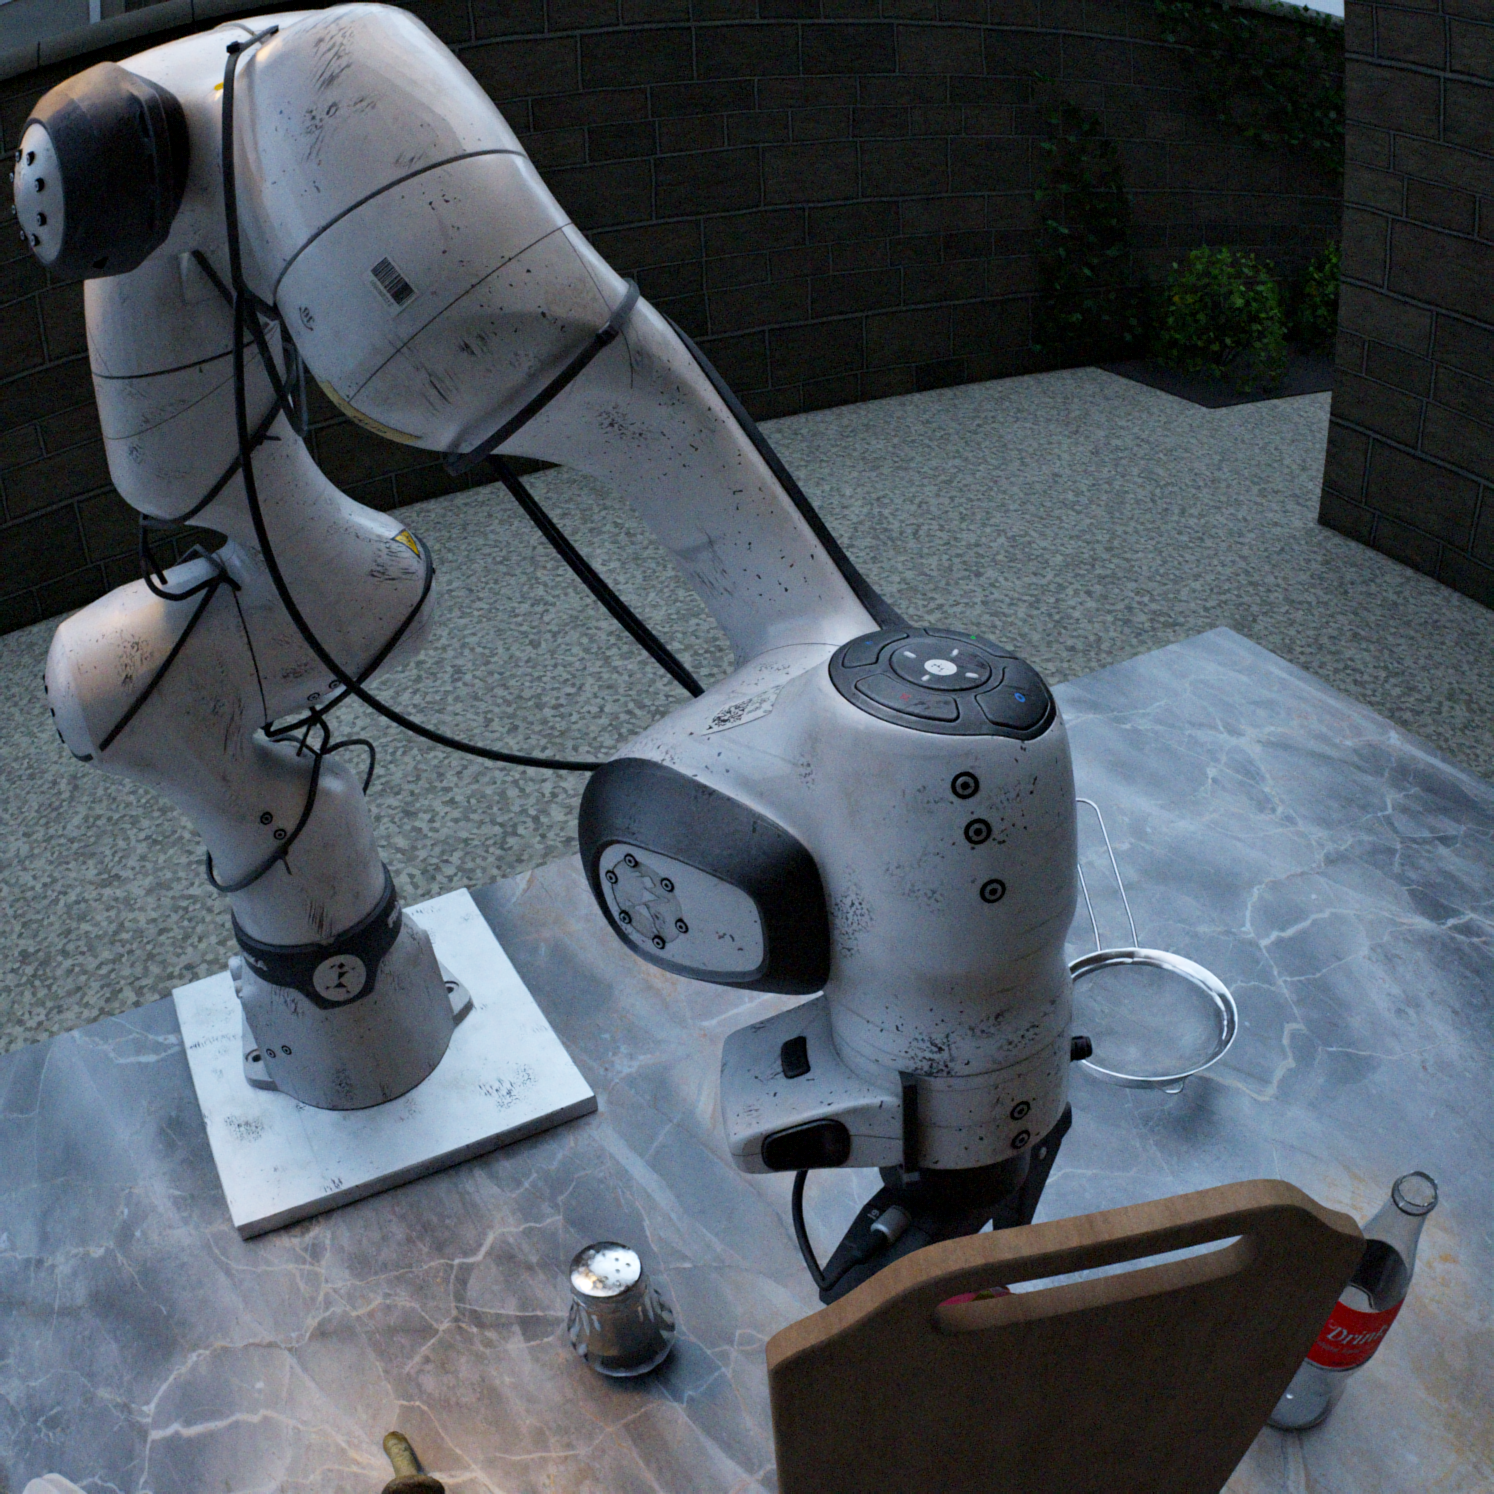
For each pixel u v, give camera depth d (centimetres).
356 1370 65.7
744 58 417.3
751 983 42.0
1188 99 525.5
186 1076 86.6
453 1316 69.7
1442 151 296.8
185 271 51.0
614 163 416.1
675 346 46.4
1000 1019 40.7
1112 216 538.8
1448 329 324.7
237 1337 66.9
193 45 40.7
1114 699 128.8
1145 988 89.7
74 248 40.7
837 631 49.9
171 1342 65.9
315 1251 73.4
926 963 39.1
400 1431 62.2
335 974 77.4
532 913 103.0
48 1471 55.4
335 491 67.8
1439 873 101.5
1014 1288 70.6
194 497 58.5
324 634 67.6
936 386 537.2
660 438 47.6
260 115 37.0
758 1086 45.1
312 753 75.1
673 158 426.2
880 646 39.8
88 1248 71.5
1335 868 103.2
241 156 38.1
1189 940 96.7
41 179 38.3
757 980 41.6
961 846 37.2
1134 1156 78.7
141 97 37.3
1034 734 37.5
